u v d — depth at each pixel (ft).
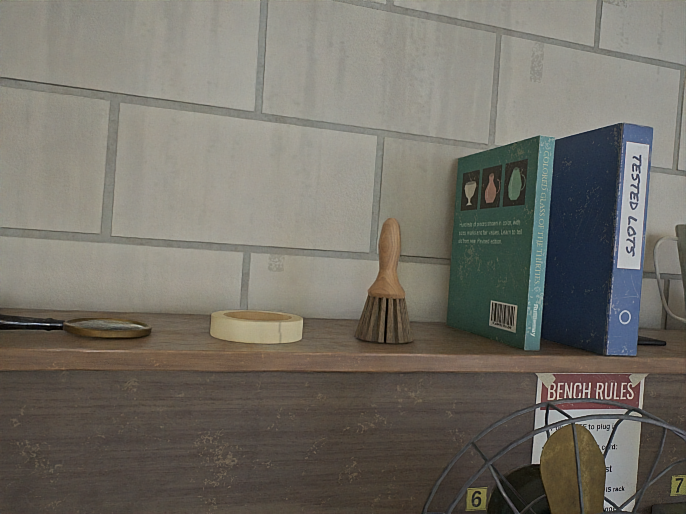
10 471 1.925
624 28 3.457
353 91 2.977
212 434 2.114
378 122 3.022
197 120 2.758
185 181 2.749
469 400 2.419
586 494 1.556
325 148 2.945
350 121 2.978
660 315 3.604
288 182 2.894
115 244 2.665
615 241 2.325
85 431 1.988
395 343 2.284
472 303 2.764
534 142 2.361
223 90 2.787
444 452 2.393
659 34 3.534
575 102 3.373
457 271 2.930
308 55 2.902
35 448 1.945
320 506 2.244
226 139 2.800
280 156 2.879
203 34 2.750
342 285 2.993
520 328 2.373
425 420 2.363
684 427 2.762
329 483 2.251
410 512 2.357
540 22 3.287
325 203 2.951
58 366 1.742
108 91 2.637
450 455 2.401
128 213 2.679
